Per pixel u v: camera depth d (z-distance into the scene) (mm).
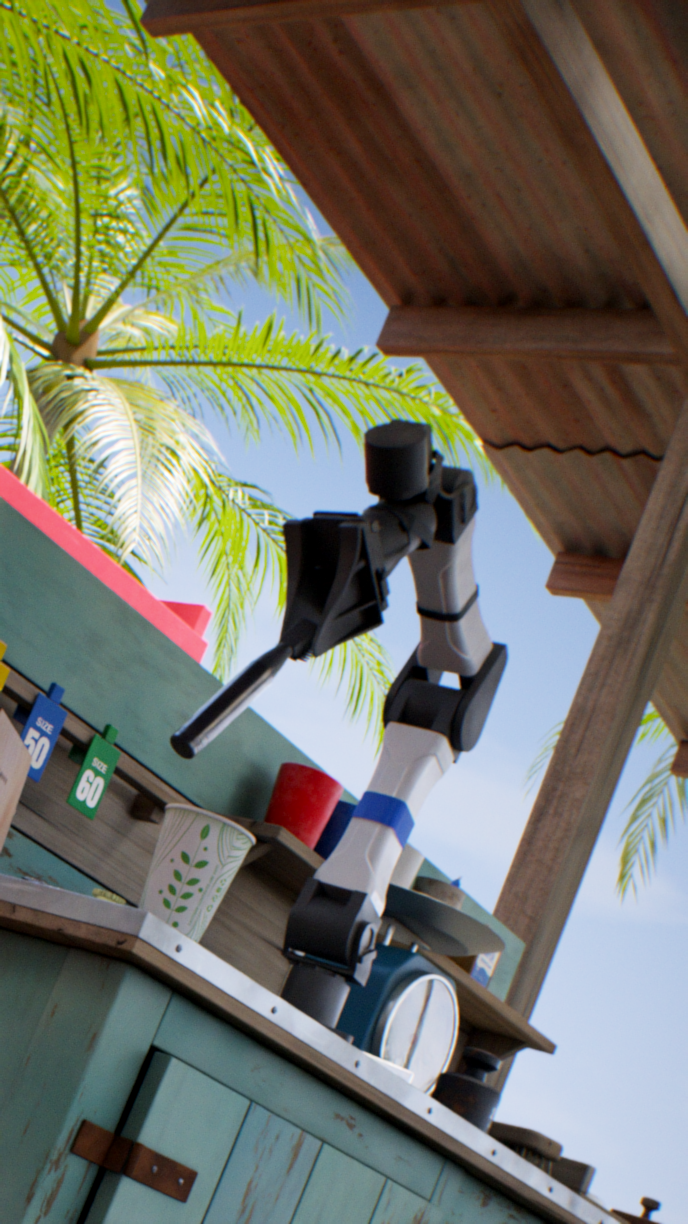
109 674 2300
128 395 13521
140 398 13485
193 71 7757
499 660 2043
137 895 2422
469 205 3496
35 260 15186
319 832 2490
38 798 2261
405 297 3886
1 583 2146
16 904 1608
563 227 3432
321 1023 1897
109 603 2274
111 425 12677
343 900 2005
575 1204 2157
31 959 1640
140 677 2339
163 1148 1616
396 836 2001
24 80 9636
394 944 2700
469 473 1880
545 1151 2148
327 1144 1791
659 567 3278
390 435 1800
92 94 9625
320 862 2462
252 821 2418
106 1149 1594
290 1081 1764
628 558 3321
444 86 3216
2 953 1661
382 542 1800
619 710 3237
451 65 3173
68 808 2300
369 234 3744
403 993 2219
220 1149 1673
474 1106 2069
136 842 2399
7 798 1860
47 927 1581
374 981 2226
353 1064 1774
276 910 2632
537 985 3231
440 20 3060
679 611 3314
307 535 1799
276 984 2668
